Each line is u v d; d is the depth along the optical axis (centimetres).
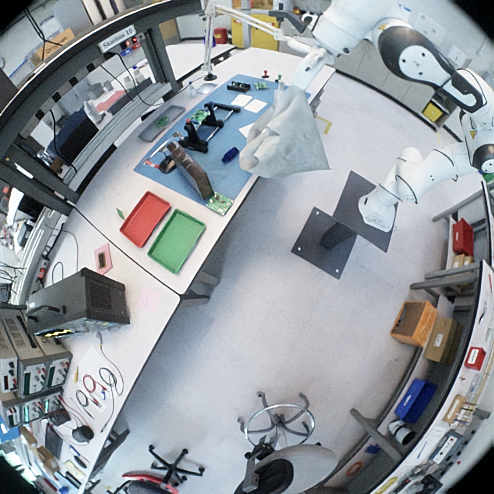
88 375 49.6
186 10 32.1
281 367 120.9
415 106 176.8
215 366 122.8
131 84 76.0
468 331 50.2
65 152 65.2
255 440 102.1
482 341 41.0
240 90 84.1
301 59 99.9
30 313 30.1
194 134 67.4
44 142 174.5
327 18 14.8
